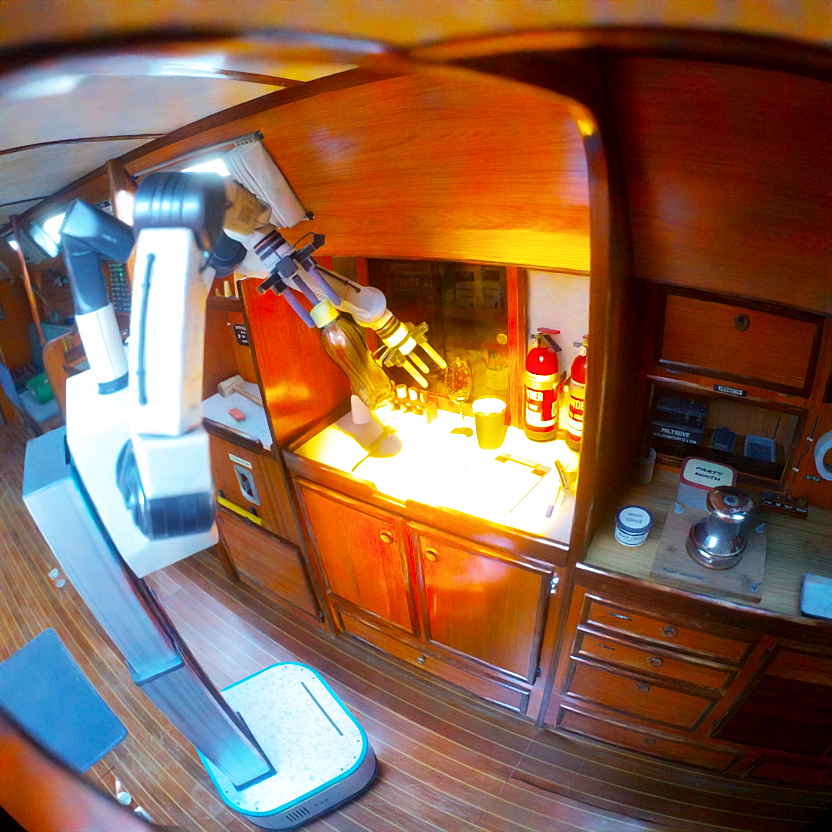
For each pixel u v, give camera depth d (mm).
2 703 1375
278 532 1711
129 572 792
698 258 815
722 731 960
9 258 3043
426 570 1298
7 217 2133
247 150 1017
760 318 955
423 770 1343
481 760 1358
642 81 581
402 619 1492
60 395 2637
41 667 1613
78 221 568
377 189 1058
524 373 1343
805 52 132
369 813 1201
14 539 2423
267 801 1037
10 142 723
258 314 1291
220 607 2041
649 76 567
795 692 789
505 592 1166
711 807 997
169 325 533
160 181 505
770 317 938
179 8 116
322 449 1470
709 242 771
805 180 553
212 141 1108
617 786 1176
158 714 1510
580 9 162
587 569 983
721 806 987
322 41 192
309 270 961
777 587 851
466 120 799
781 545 953
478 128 805
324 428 1571
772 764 900
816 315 860
